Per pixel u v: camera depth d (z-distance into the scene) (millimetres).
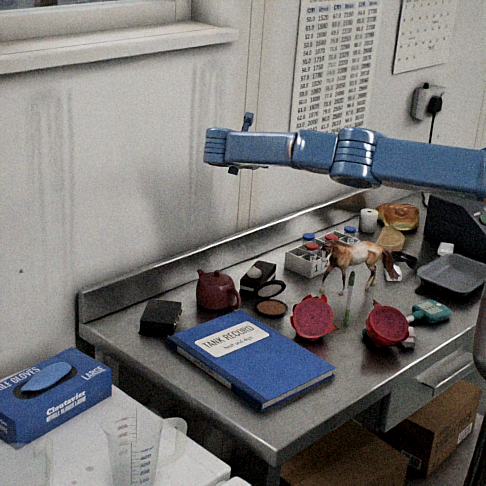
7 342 1787
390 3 2372
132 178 1888
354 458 2307
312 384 1721
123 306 1953
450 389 2696
